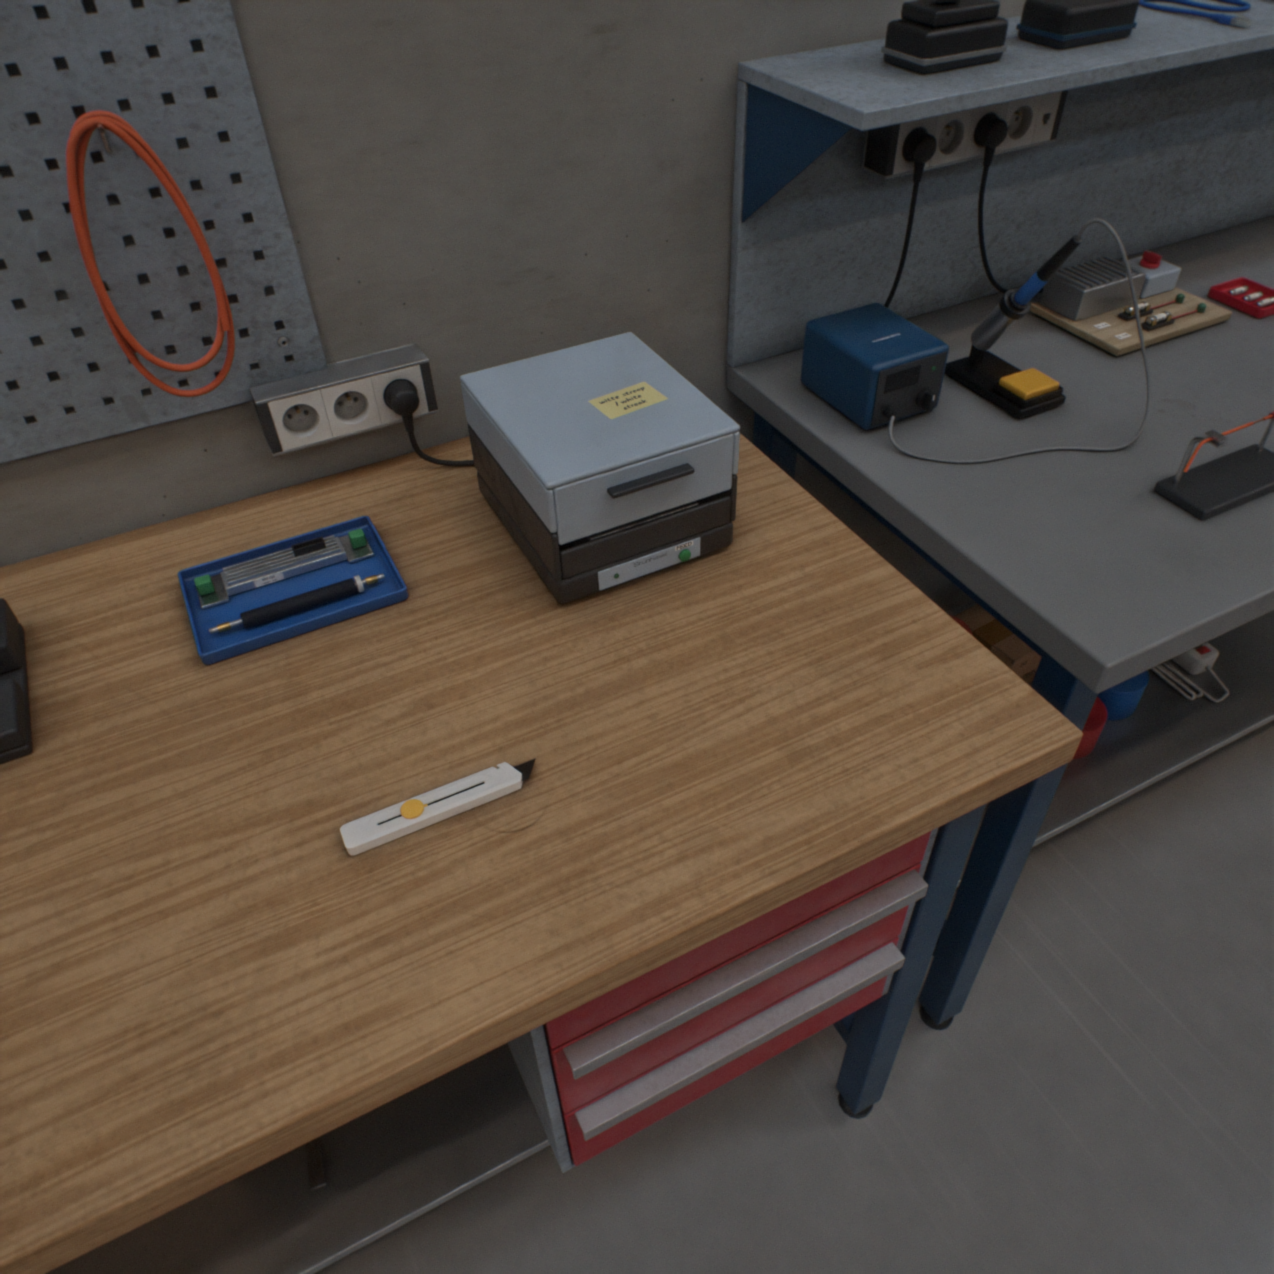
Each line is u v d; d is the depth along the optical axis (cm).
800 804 81.2
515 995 69.5
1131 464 116.7
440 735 87.8
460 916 74.3
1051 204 146.2
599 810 81.3
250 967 71.7
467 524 111.3
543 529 94.9
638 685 91.8
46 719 90.5
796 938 93.2
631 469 92.6
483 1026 68.0
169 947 73.0
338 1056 66.6
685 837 79.1
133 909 75.5
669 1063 99.2
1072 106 136.7
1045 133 130.9
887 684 91.1
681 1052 99.9
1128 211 154.9
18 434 100.2
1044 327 143.5
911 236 137.4
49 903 76.1
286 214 99.4
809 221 127.9
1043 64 107.8
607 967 71.1
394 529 110.9
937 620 97.4
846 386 122.7
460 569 105.3
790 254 129.6
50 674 94.9
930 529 109.1
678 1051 98.7
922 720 87.7
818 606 99.4
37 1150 62.7
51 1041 67.9
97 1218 59.9
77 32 83.2
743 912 76.0
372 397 111.9
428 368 113.0
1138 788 166.3
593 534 97.0
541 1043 84.5
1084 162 144.2
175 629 99.3
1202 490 110.1
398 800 82.6
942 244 141.0
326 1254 117.7
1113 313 142.7
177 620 100.3
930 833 95.1
